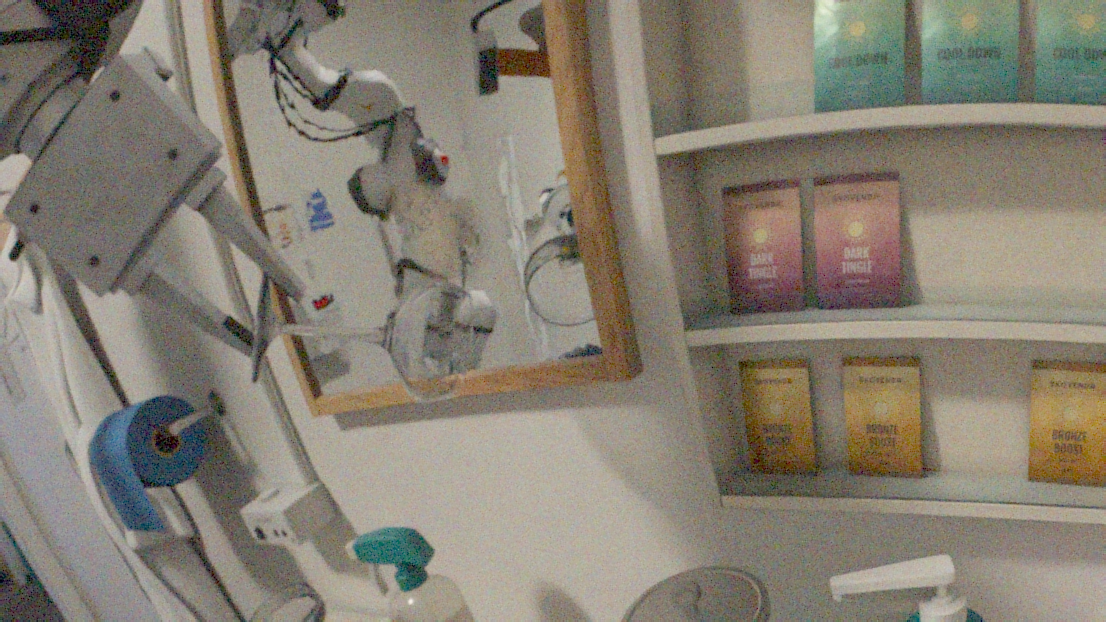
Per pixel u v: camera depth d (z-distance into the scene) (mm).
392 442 553
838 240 411
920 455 504
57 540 828
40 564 784
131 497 456
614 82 352
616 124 372
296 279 263
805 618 644
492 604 687
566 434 536
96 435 421
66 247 122
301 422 542
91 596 965
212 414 539
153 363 487
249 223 220
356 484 593
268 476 598
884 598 619
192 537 701
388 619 716
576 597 662
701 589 512
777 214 404
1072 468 498
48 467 645
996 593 603
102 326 441
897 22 322
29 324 334
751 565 610
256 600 775
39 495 717
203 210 187
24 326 326
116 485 446
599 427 530
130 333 454
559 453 549
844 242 411
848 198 396
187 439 501
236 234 212
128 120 120
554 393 511
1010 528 560
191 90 283
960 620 467
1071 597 598
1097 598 596
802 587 620
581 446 543
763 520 577
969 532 566
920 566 447
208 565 741
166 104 134
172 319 448
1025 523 556
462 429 539
